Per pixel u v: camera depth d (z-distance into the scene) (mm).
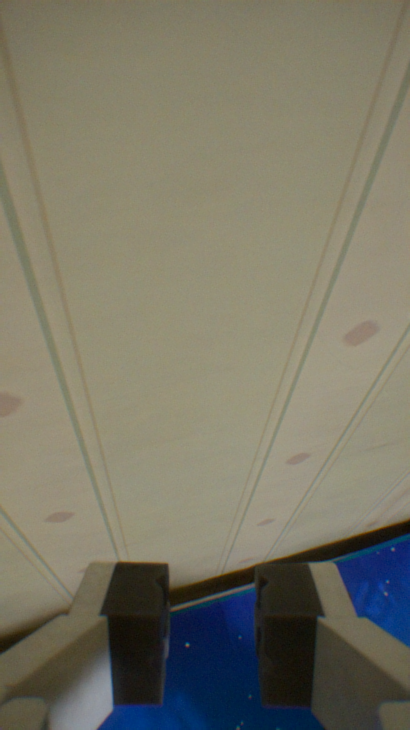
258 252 136
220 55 91
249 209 123
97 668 76
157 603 80
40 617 419
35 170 99
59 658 68
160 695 81
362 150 118
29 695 64
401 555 492
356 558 487
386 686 65
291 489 319
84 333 143
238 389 194
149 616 77
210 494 283
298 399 216
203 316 152
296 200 125
